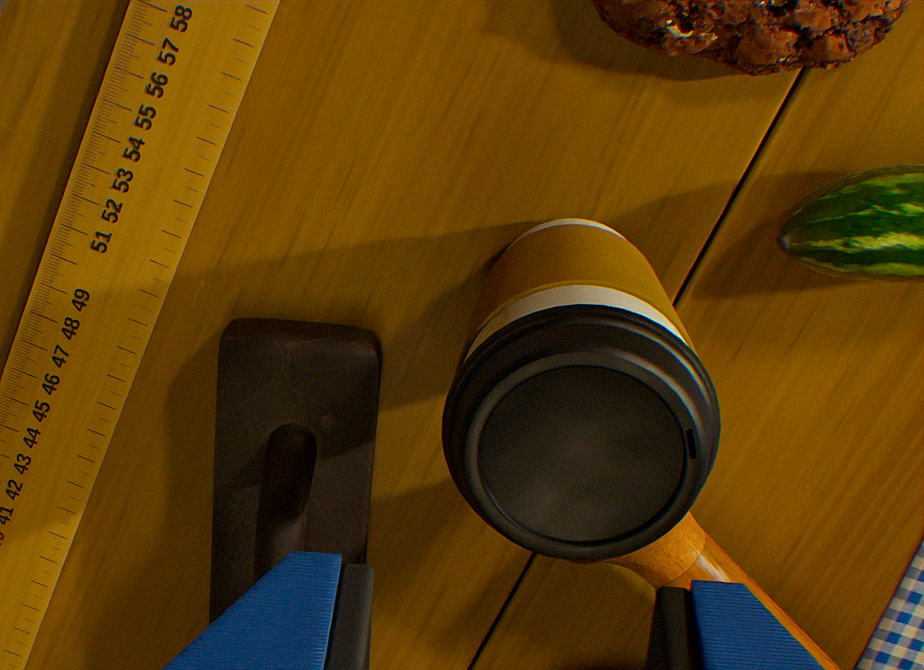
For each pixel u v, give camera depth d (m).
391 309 0.527
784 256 0.501
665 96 0.483
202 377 0.547
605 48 0.479
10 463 0.565
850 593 0.551
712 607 0.102
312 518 0.545
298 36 0.490
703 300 0.511
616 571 0.559
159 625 0.594
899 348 0.509
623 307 0.423
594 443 0.423
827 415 0.523
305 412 0.527
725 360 0.519
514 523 0.435
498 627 0.576
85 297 0.532
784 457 0.531
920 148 0.479
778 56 0.459
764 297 0.508
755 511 0.542
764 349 0.515
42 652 0.607
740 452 0.533
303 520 0.516
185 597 0.587
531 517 0.436
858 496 0.534
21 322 0.541
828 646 0.561
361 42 0.488
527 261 0.465
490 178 0.502
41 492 0.568
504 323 0.431
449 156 0.501
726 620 0.101
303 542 0.519
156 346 0.544
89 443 0.557
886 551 0.542
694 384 0.417
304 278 0.526
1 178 0.524
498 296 0.453
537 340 0.415
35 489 0.568
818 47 0.455
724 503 0.542
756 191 0.493
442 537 0.562
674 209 0.499
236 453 0.538
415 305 0.525
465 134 0.497
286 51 0.493
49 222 0.529
